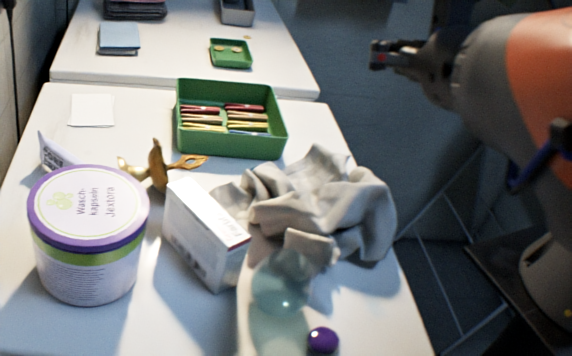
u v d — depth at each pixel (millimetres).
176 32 1214
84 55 1104
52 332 544
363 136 1749
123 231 516
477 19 1416
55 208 543
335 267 612
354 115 1704
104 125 872
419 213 1874
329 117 905
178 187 611
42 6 1412
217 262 559
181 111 893
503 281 704
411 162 1783
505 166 1723
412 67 391
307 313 557
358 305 562
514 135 256
